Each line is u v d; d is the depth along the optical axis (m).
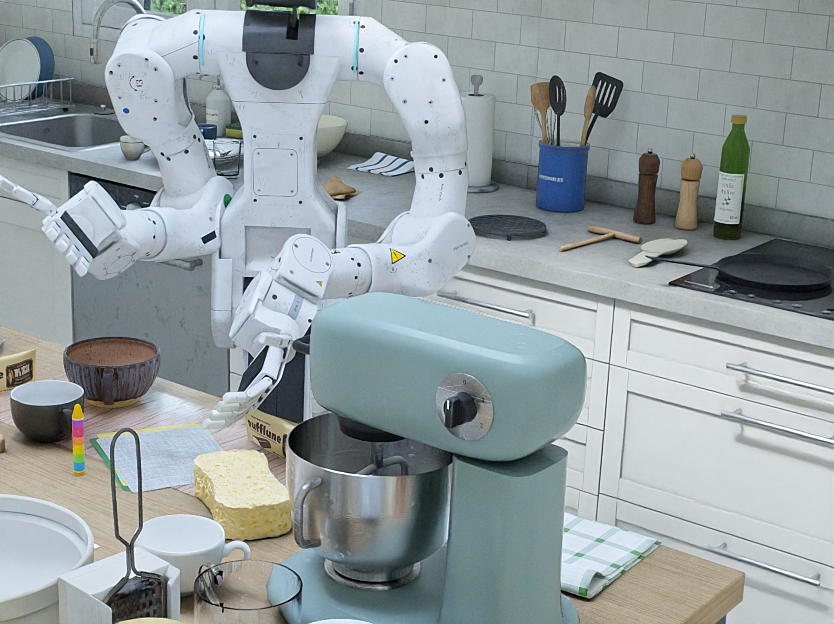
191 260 3.840
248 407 2.022
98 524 1.859
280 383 2.545
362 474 1.637
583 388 1.505
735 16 3.434
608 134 3.701
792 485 2.943
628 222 3.547
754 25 3.411
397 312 1.582
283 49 2.331
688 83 3.541
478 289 3.307
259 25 2.333
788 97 3.398
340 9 4.138
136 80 2.350
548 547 1.548
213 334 2.515
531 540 1.517
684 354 3.027
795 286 2.990
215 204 2.467
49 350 2.484
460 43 3.916
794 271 3.142
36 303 4.276
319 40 2.333
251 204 2.439
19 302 4.323
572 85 3.733
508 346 1.487
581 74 3.711
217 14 2.351
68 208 2.119
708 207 3.563
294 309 2.144
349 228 3.466
